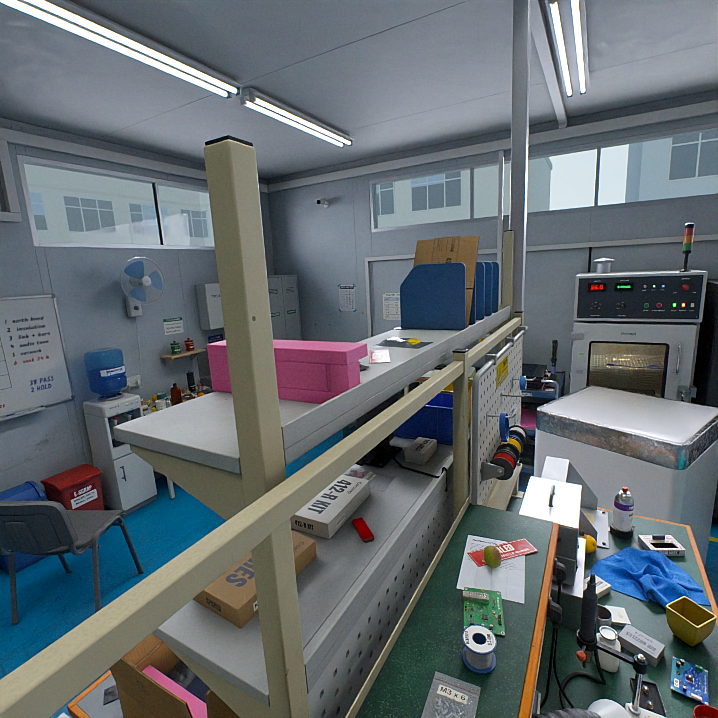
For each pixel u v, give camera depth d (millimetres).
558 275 3651
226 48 2088
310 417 542
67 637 270
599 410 2344
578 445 2245
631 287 2758
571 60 2303
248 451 472
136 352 3694
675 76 2664
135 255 3633
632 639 1131
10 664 2045
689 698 996
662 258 3259
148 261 3743
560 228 3569
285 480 467
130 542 2553
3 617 2346
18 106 2601
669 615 1159
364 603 713
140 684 813
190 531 3087
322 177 4559
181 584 326
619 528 1594
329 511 916
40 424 3069
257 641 640
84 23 1694
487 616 741
